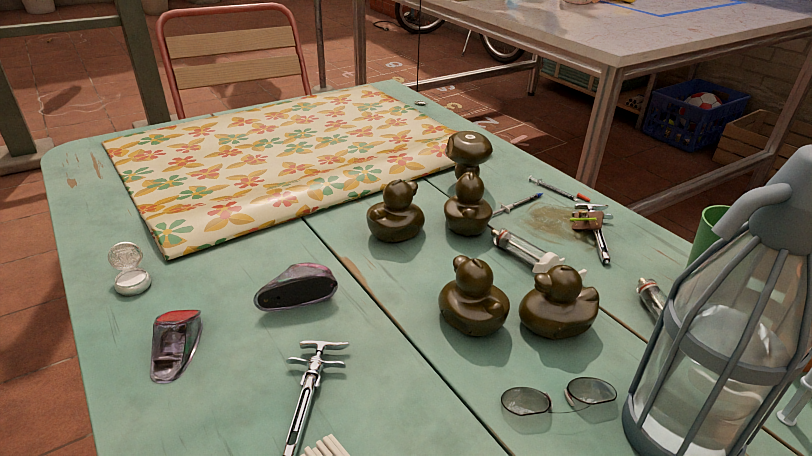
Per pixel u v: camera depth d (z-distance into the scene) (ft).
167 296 2.118
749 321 1.204
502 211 2.713
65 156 3.076
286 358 1.870
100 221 2.540
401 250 2.412
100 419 1.649
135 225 2.520
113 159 3.034
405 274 2.271
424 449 1.593
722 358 1.265
